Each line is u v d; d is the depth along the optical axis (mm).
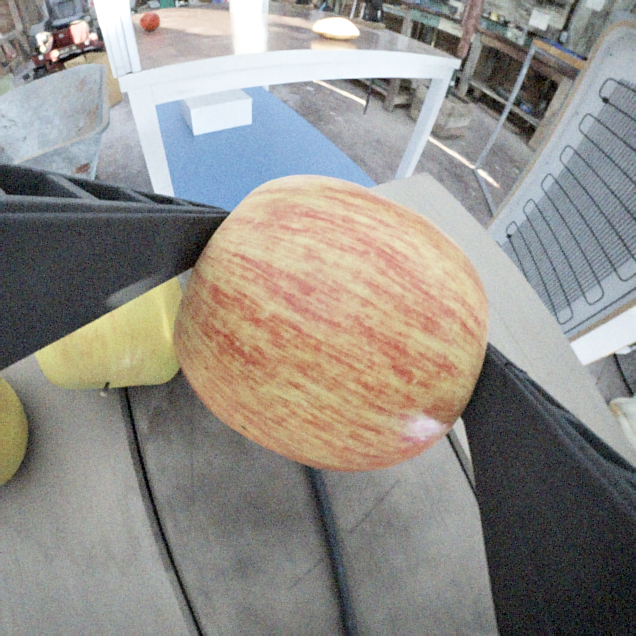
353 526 82
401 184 232
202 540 84
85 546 78
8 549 67
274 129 1353
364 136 1730
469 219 200
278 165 1150
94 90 1120
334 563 68
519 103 1815
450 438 102
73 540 79
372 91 2303
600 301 303
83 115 1155
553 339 117
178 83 442
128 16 326
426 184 232
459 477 84
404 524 76
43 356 88
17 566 62
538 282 530
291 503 94
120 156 1693
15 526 78
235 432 120
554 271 467
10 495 89
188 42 520
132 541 82
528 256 588
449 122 1627
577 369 96
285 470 105
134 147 1750
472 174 1455
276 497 97
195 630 52
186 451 114
